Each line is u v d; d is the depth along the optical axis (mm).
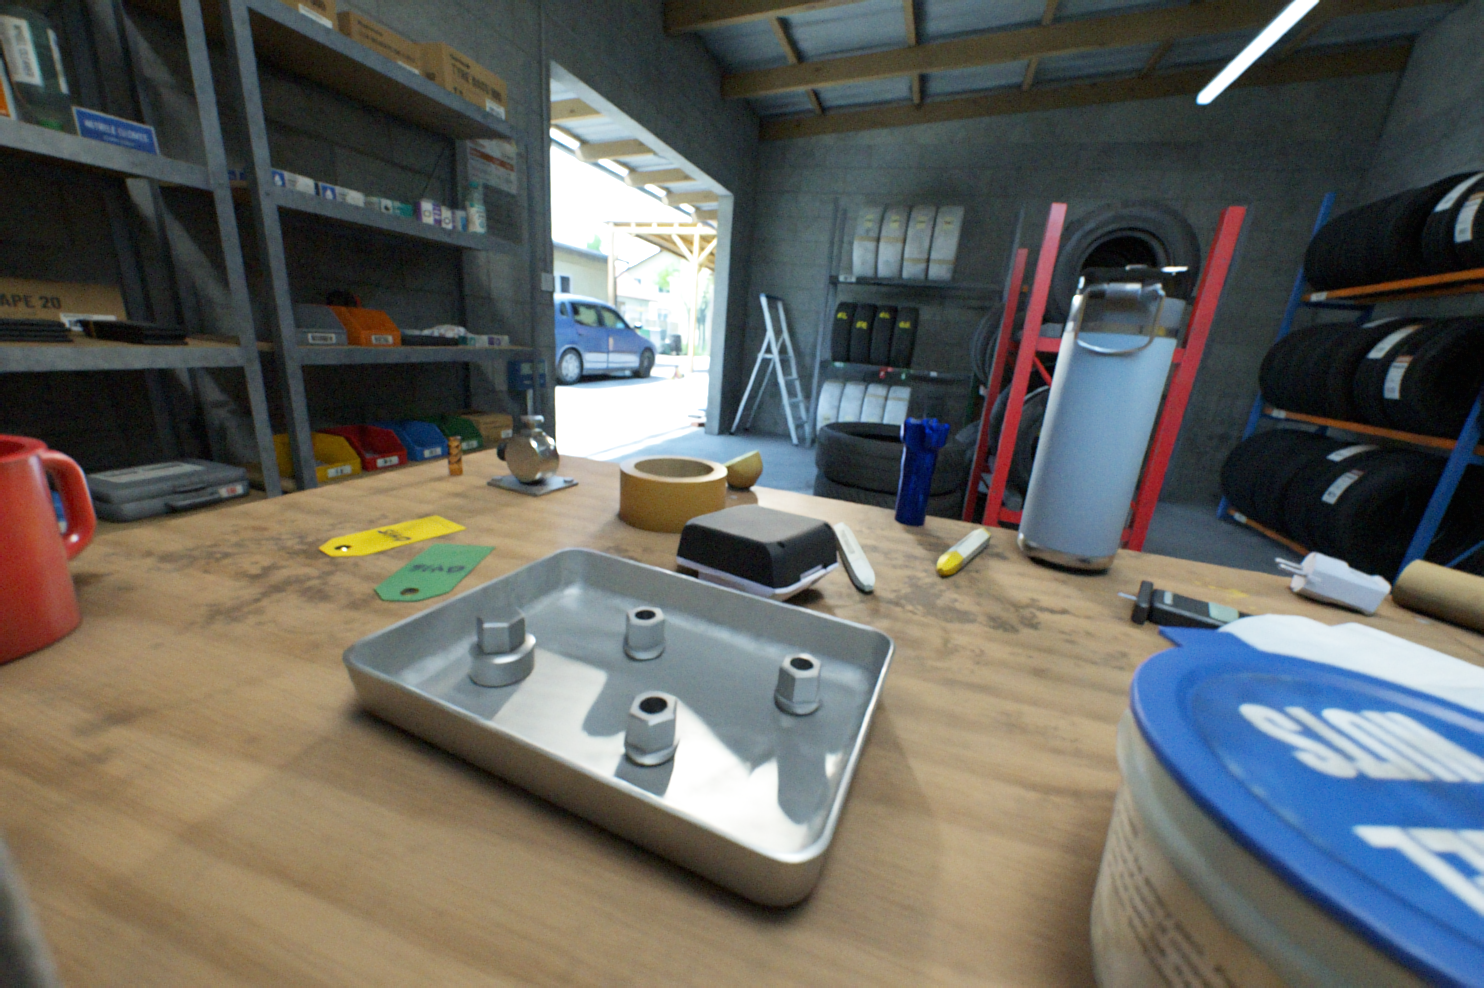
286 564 365
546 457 558
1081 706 291
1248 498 3752
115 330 1233
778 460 4882
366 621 309
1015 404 1678
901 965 162
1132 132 4574
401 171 2097
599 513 515
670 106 3824
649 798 175
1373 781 128
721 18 3462
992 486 1757
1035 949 170
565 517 497
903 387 5241
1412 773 132
